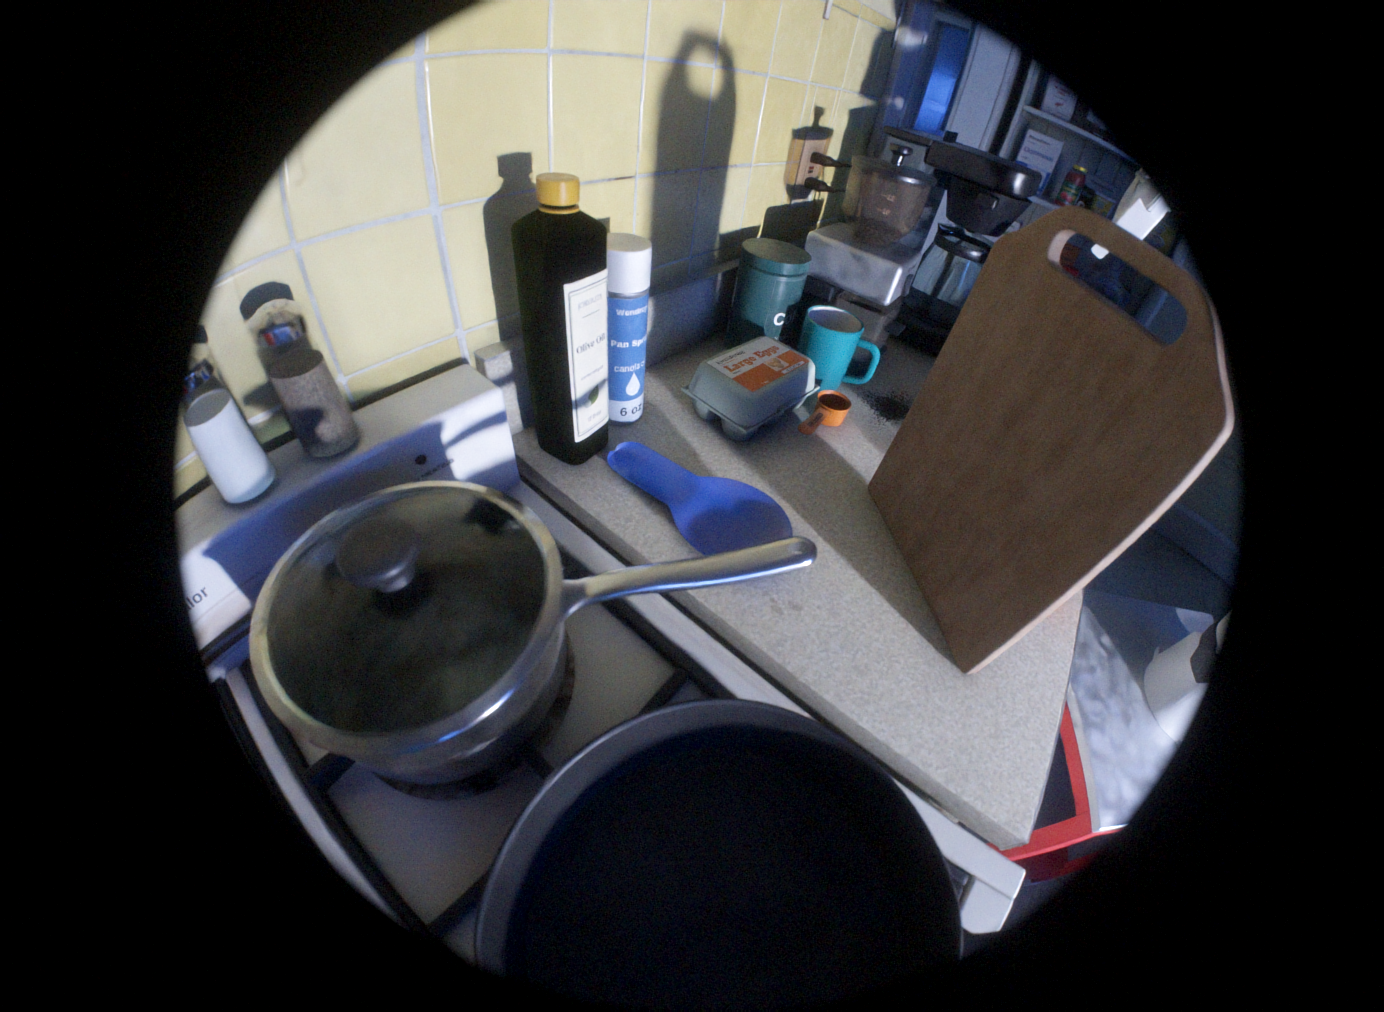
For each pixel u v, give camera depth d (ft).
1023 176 1.899
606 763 0.882
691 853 0.846
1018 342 1.049
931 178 1.804
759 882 0.824
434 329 1.274
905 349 2.634
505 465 1.475
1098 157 4.796
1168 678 1.798
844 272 2.057
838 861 0.864
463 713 0.696
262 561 0.955
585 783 0.858
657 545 1.425
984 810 1.006
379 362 1.196
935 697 1.202
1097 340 0.849
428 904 0.779
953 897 0.714
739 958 0.726
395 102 0.863
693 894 0.796
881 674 1.232
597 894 0.774
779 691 1.201
